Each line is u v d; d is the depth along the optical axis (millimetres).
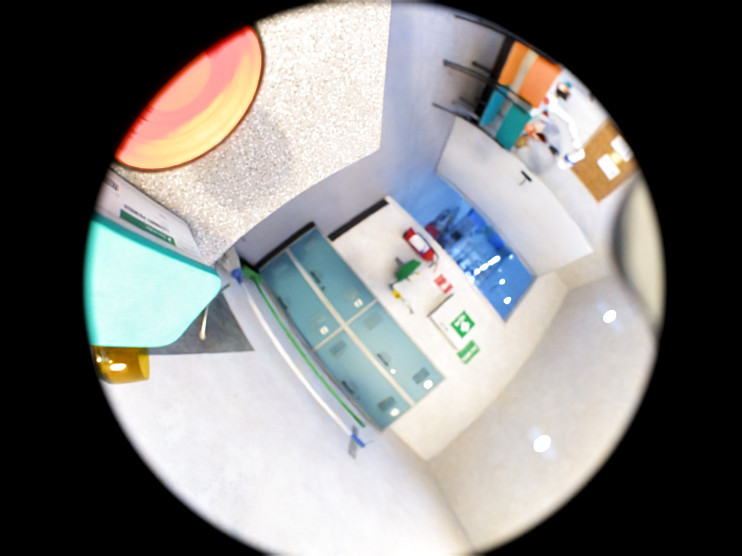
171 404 248
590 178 1150
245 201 204
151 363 259
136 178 79
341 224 2248
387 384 1472
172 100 58
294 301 1599
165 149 63
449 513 781
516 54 575
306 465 477
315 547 193
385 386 1468
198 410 310
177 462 161
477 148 1823
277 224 1517
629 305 946
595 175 1077
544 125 1103
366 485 605
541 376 1531
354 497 482
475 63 976
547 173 1592
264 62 55
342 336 1550
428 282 2158
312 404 892
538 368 1666
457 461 1392
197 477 172
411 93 1127
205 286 143
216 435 302
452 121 1747
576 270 1945
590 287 1737
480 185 2164
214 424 323
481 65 957
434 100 1312
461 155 2067
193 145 76
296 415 692
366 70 145
